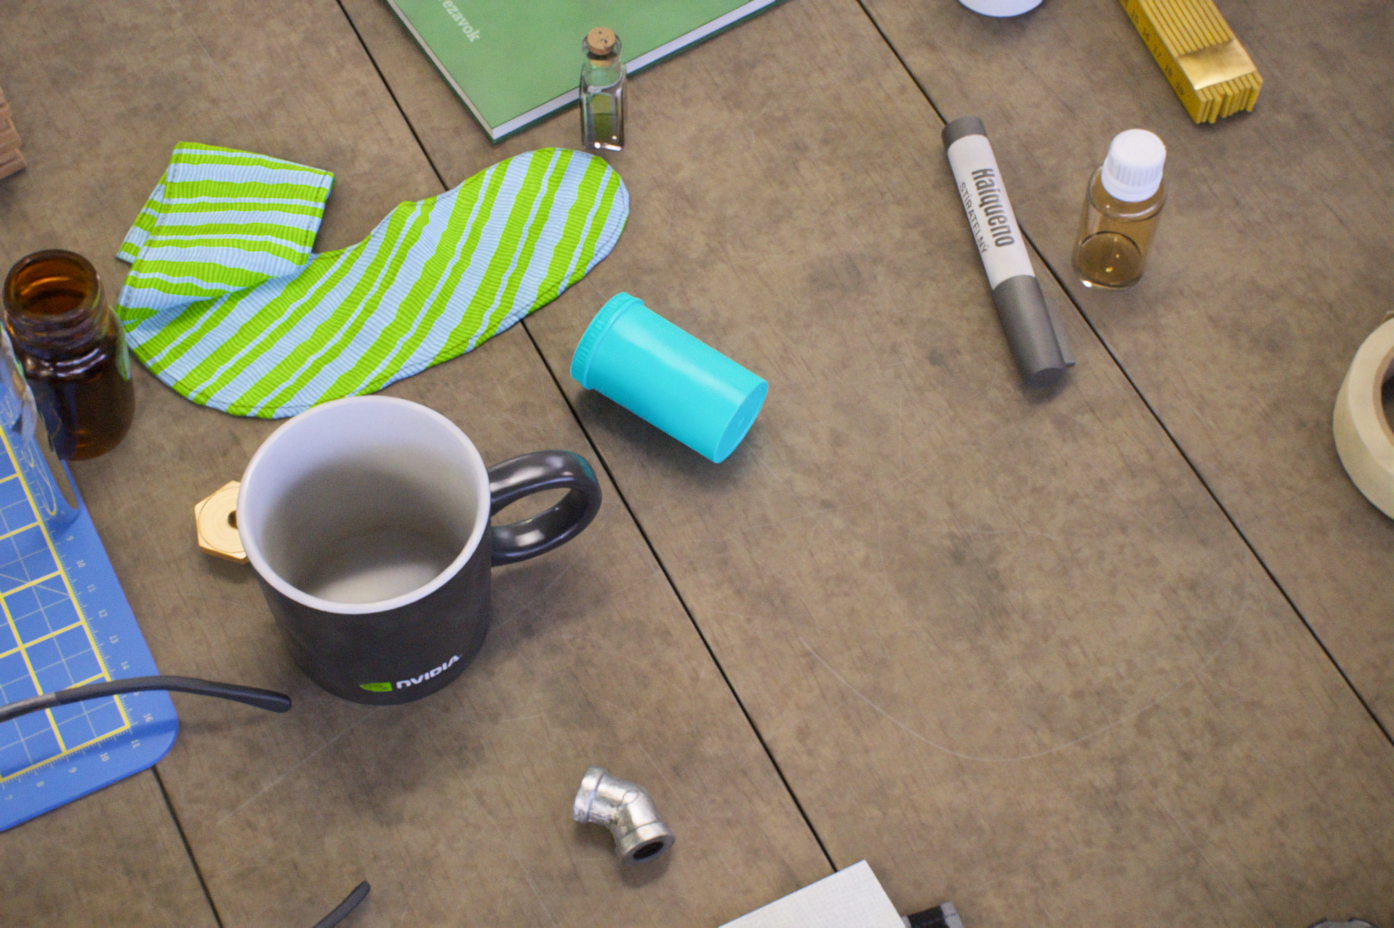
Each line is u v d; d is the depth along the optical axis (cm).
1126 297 105.3
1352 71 111.2
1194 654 96.6
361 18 114.0
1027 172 108.7
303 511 95.9
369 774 94.7
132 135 110.7
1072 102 110.7
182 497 101.2
